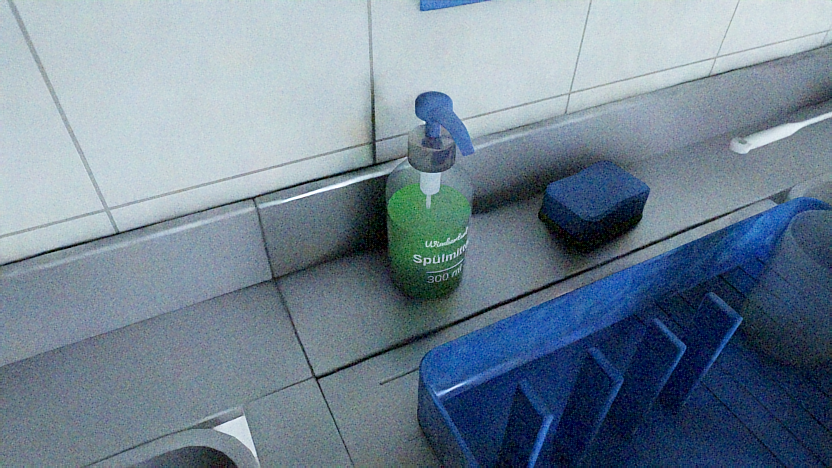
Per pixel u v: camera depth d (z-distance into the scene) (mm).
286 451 353
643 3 483
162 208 391
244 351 409
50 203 351
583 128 528
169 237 390
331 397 386
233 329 424
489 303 451
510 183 529
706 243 436
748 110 649
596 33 479
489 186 517
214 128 371
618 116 541
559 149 531
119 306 407
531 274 476
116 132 343
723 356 414
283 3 341
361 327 429
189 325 425
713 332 324
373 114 425
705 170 600
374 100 417
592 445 359
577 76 502
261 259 443
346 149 434
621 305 434
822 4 611
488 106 475
